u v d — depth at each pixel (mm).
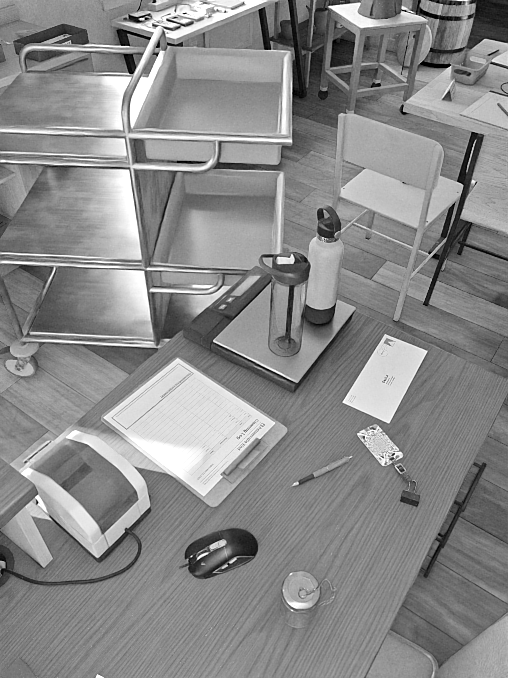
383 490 1086
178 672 865
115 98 1872
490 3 5827
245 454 1121
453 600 1679
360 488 1088
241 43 3974
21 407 2141
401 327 2481
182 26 2937
